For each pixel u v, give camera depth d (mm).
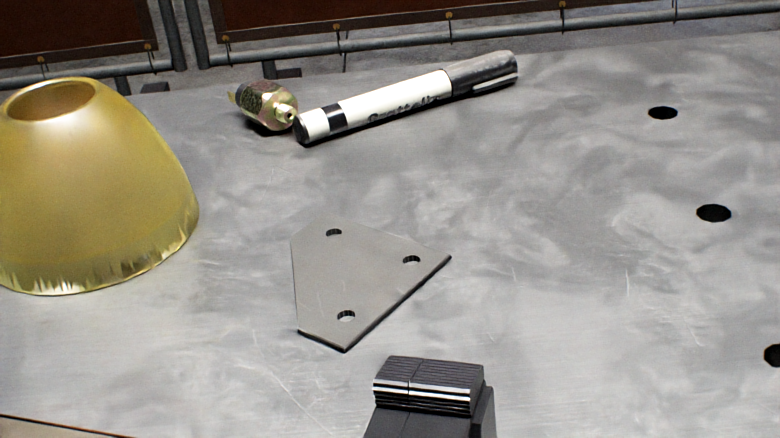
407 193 510
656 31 2698
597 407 371
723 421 358
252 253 480
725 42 618
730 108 548
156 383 409
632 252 448
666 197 482
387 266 454
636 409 368
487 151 536
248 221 504
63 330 446
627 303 419
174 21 2045
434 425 278
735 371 378
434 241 472
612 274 436
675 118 545
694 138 525
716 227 457
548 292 431
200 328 436
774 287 417
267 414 387
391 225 487
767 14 2719
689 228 459
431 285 444
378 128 571
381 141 558
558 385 383
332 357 411
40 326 450
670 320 407
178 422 389
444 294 438
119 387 410
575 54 625
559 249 456
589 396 376
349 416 382
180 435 383
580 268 443
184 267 477
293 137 573
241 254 480
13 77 2111
